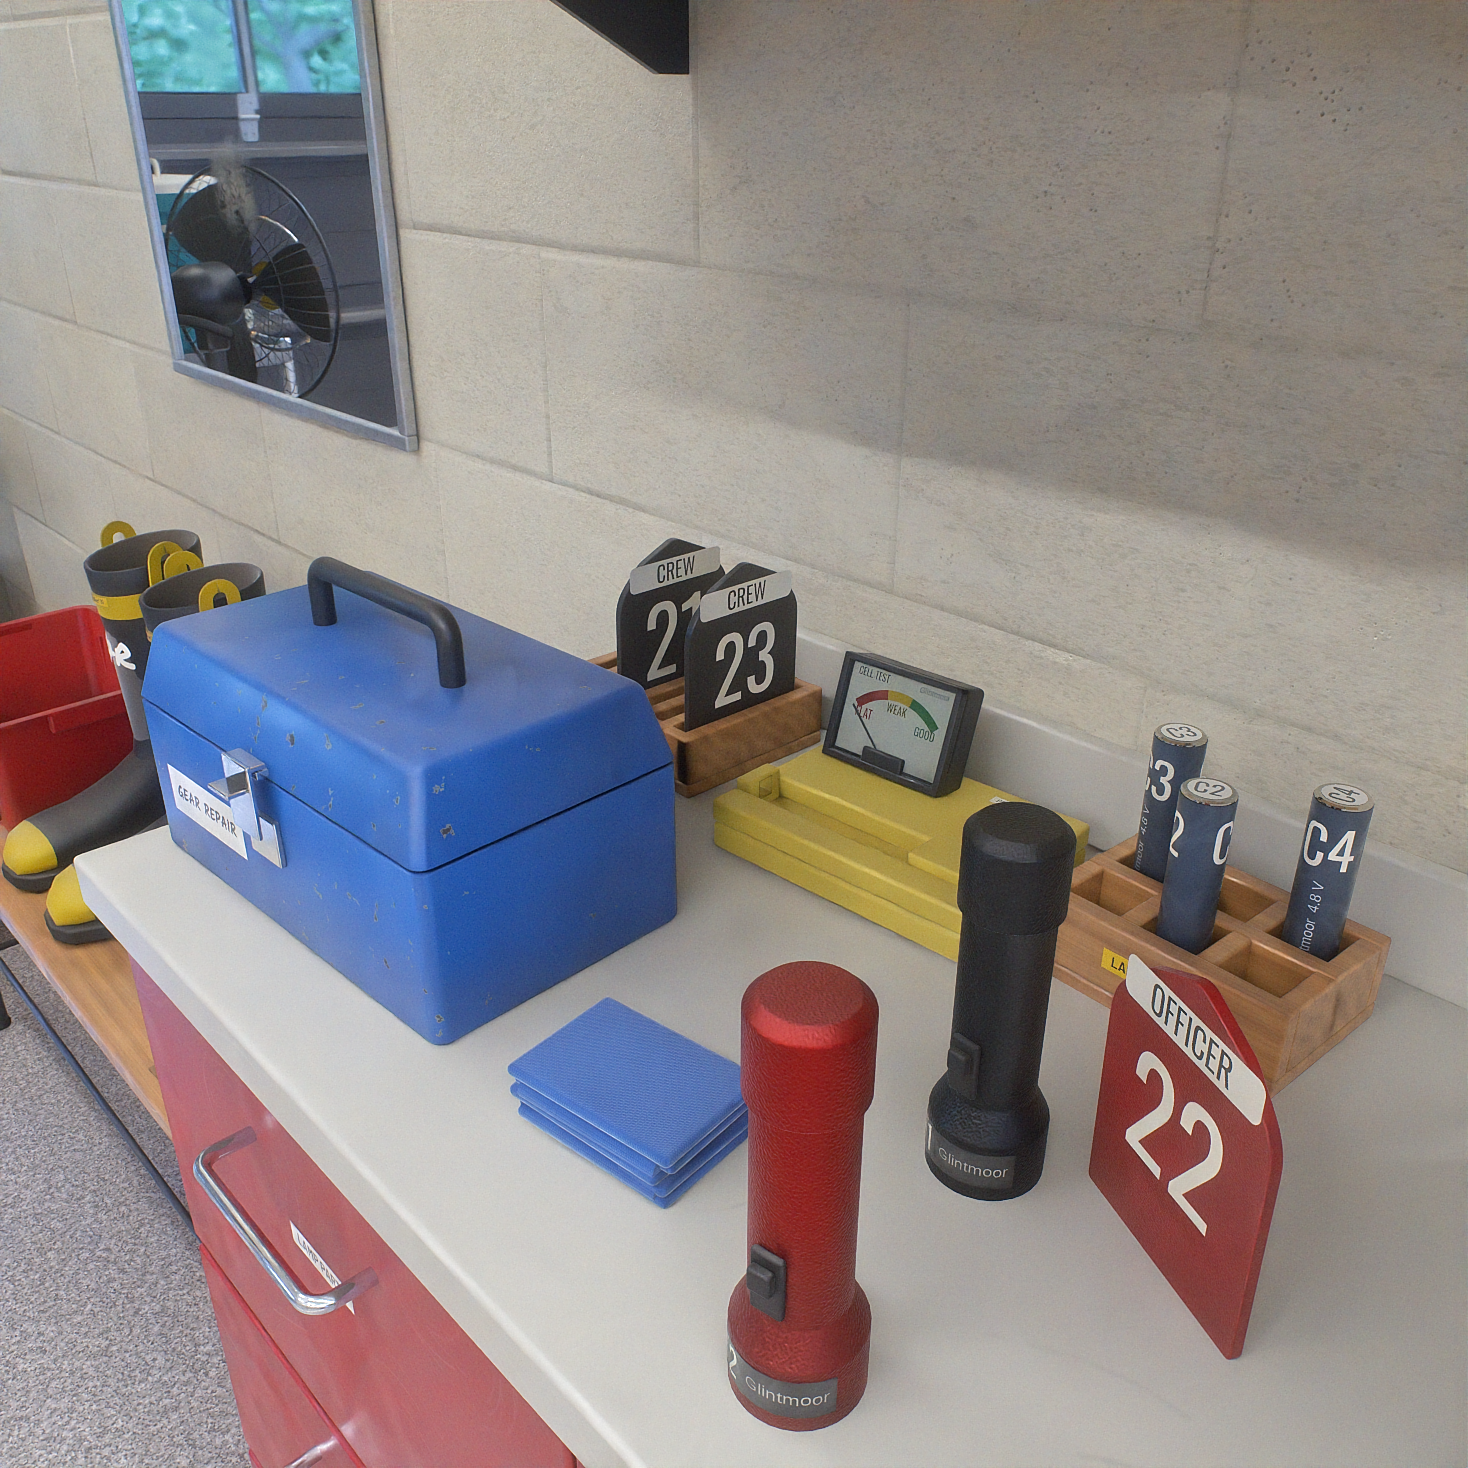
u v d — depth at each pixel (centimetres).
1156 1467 46.2
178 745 77.9
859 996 41.9
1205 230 69.0
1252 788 76.7
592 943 72.0
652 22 88.5
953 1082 56.2
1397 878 70.0
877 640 95.4
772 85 87.2
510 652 74.2
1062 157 73.6
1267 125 65.2
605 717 68.7
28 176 196.1
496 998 67.8
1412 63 59.8
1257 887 71.0
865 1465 46.3
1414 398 63.9
